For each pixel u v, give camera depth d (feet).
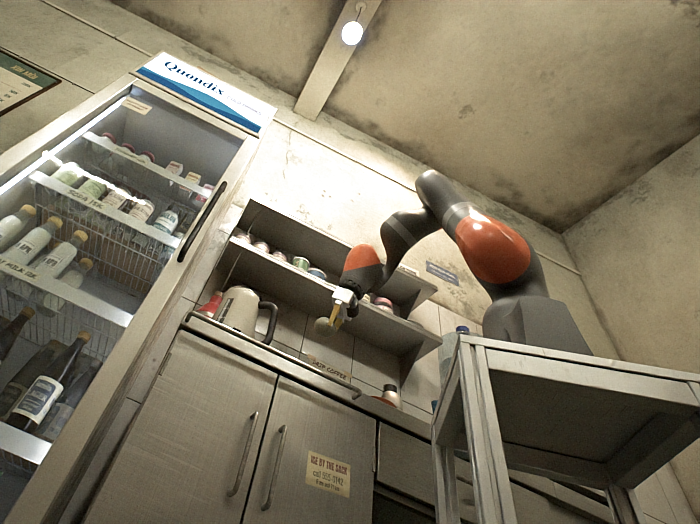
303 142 9.156
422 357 6.135
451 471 2.591
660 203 8.850
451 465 2.618
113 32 9.239
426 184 4.456
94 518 2.198
